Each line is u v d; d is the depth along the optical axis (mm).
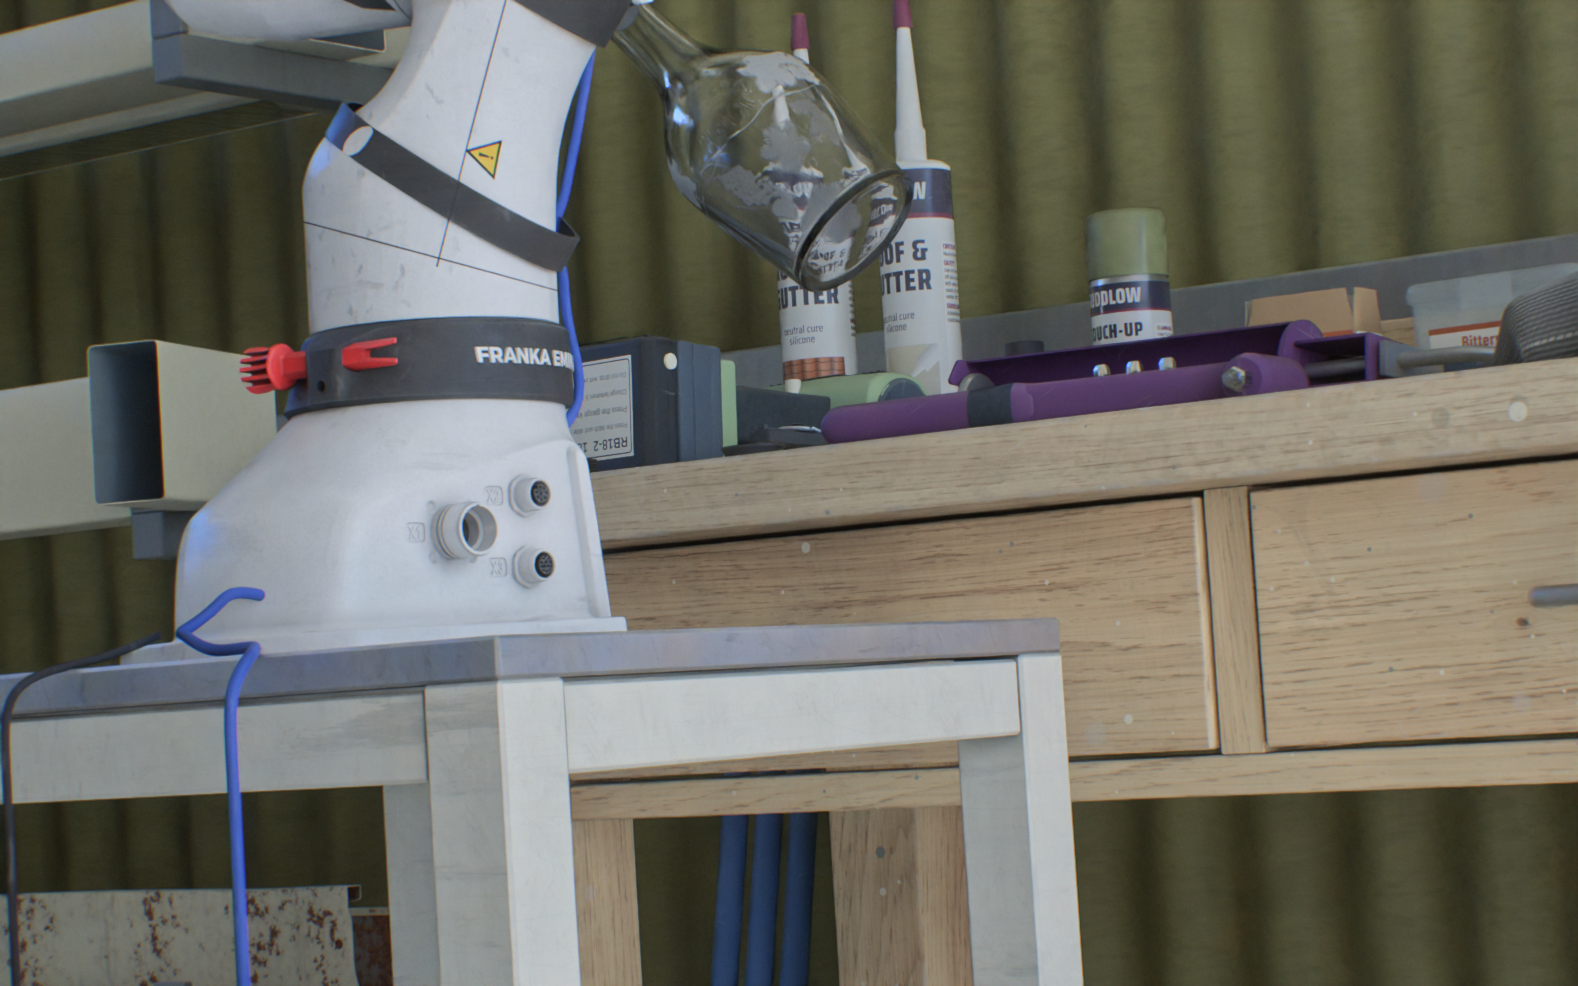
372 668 1224
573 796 1875
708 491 1744
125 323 2802
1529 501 1538
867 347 2296
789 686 1340
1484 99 2094
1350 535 1591
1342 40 2143
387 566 1355
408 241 1420
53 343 2847
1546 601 1495
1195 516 1642
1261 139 2183
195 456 2119
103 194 2812
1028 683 1490
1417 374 1746
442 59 1420
